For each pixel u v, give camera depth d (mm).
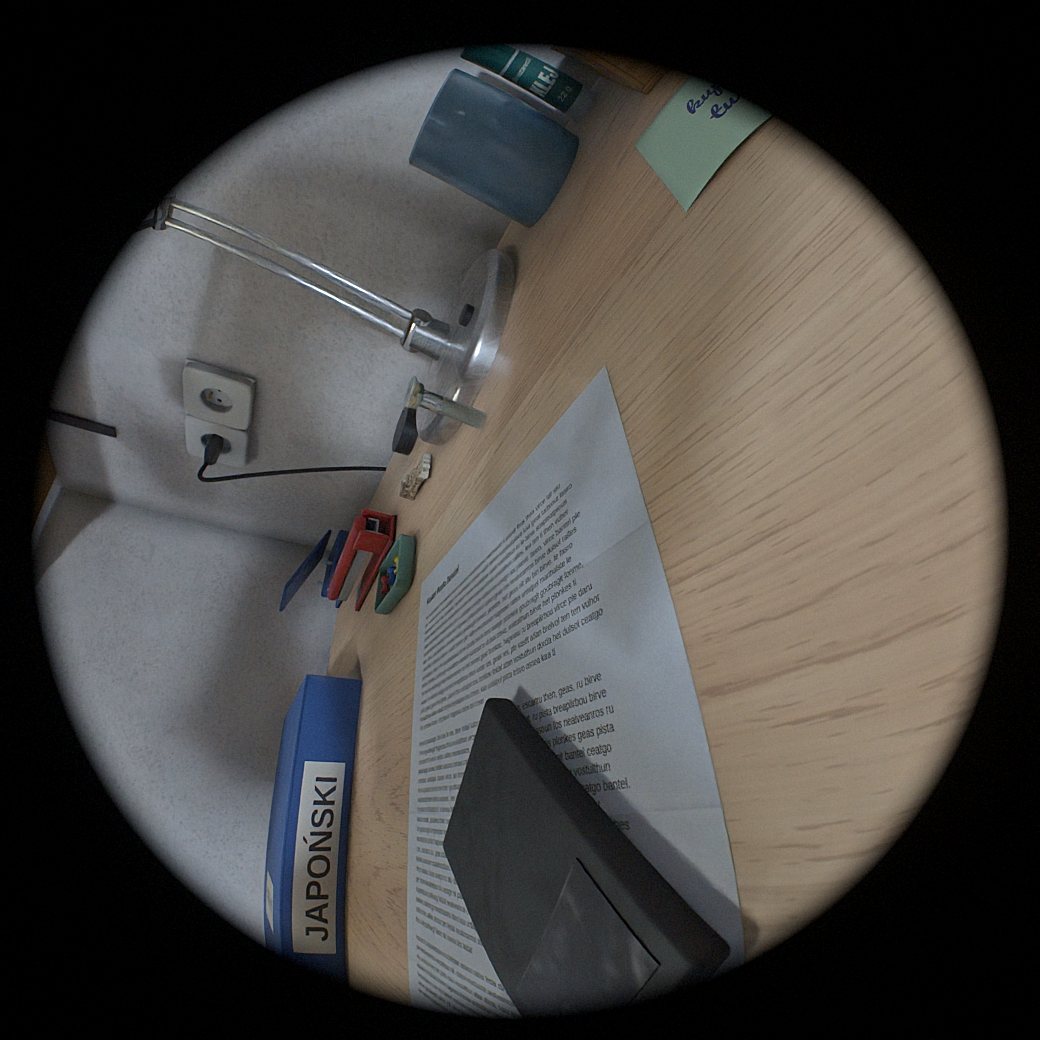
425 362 492
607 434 151
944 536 60
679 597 107
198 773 539
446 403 260
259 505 693
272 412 534
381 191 338
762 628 86
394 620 357
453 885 168
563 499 167
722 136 126
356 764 364
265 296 406
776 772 75
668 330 135
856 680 68
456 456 312
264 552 756
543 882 105
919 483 65
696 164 137
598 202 205
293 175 316
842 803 63
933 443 64
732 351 110
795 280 96
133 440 545
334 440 585
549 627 154
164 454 575
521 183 257
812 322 90
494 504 227
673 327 133
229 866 496
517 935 107
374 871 261
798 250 96
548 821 110
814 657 75
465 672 208
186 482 630
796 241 97
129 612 589
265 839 541
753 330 105
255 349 456
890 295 74
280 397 516
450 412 262
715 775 86
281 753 506
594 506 148
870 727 63
